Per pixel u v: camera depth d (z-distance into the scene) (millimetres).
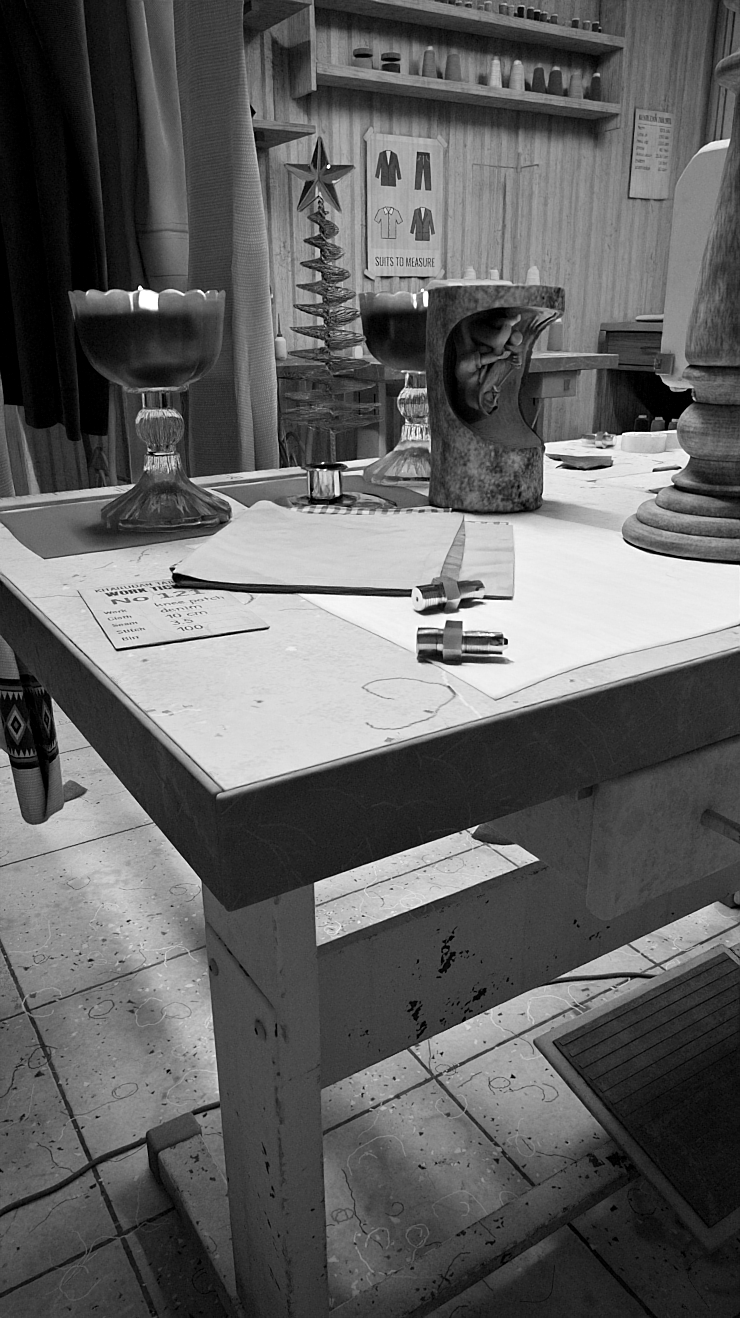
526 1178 1039
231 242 898
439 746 324
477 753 335
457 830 341
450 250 3276
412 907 1514
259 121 2512
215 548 532
